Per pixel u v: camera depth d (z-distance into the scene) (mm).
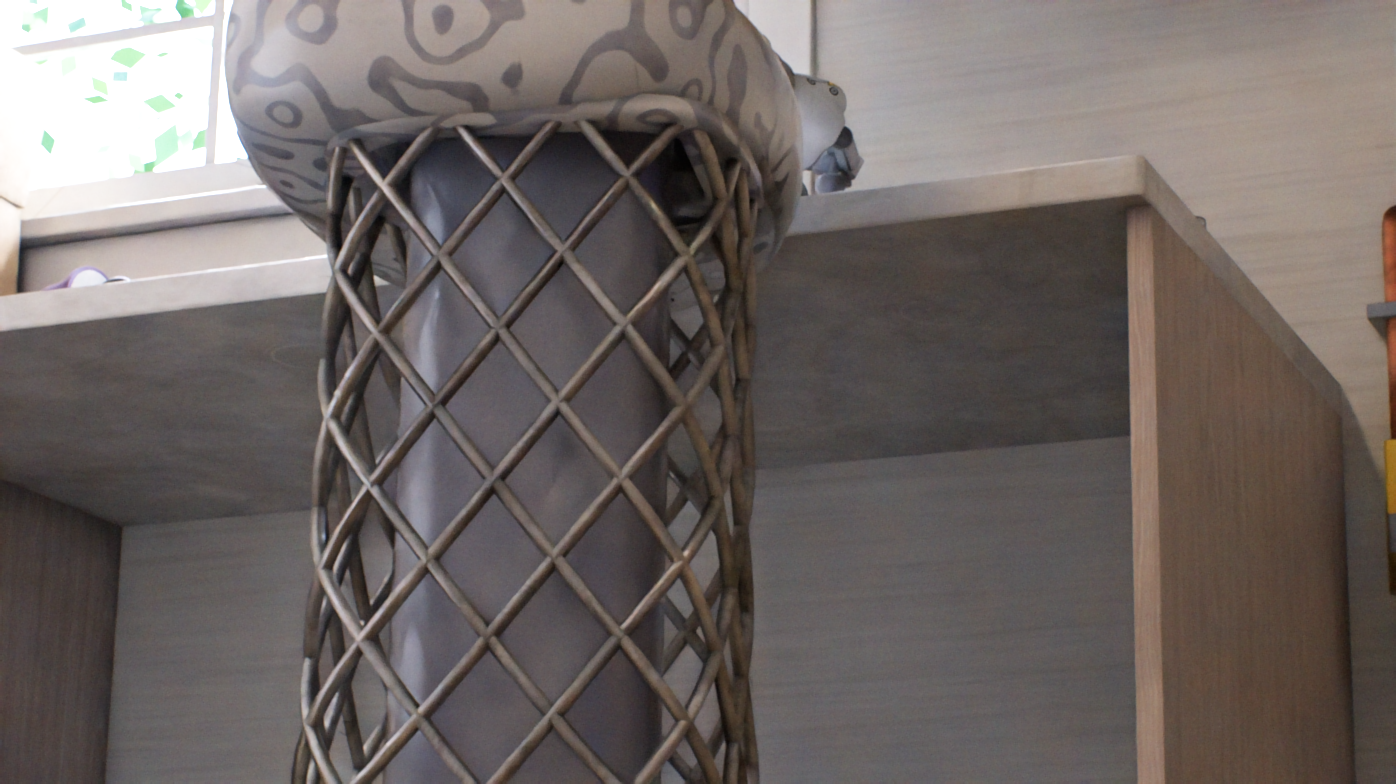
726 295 1972
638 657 1833
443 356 1945
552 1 1912
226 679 3219
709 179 1947
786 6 3140
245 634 3224
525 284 1945
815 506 3008
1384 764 2731
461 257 1959
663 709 3016
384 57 1923
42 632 3166
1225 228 2915
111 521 3292
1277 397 2596
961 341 2622
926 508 2962
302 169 2028
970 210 2316
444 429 1889
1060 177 2294
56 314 2623
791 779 2946
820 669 2962
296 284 2535
